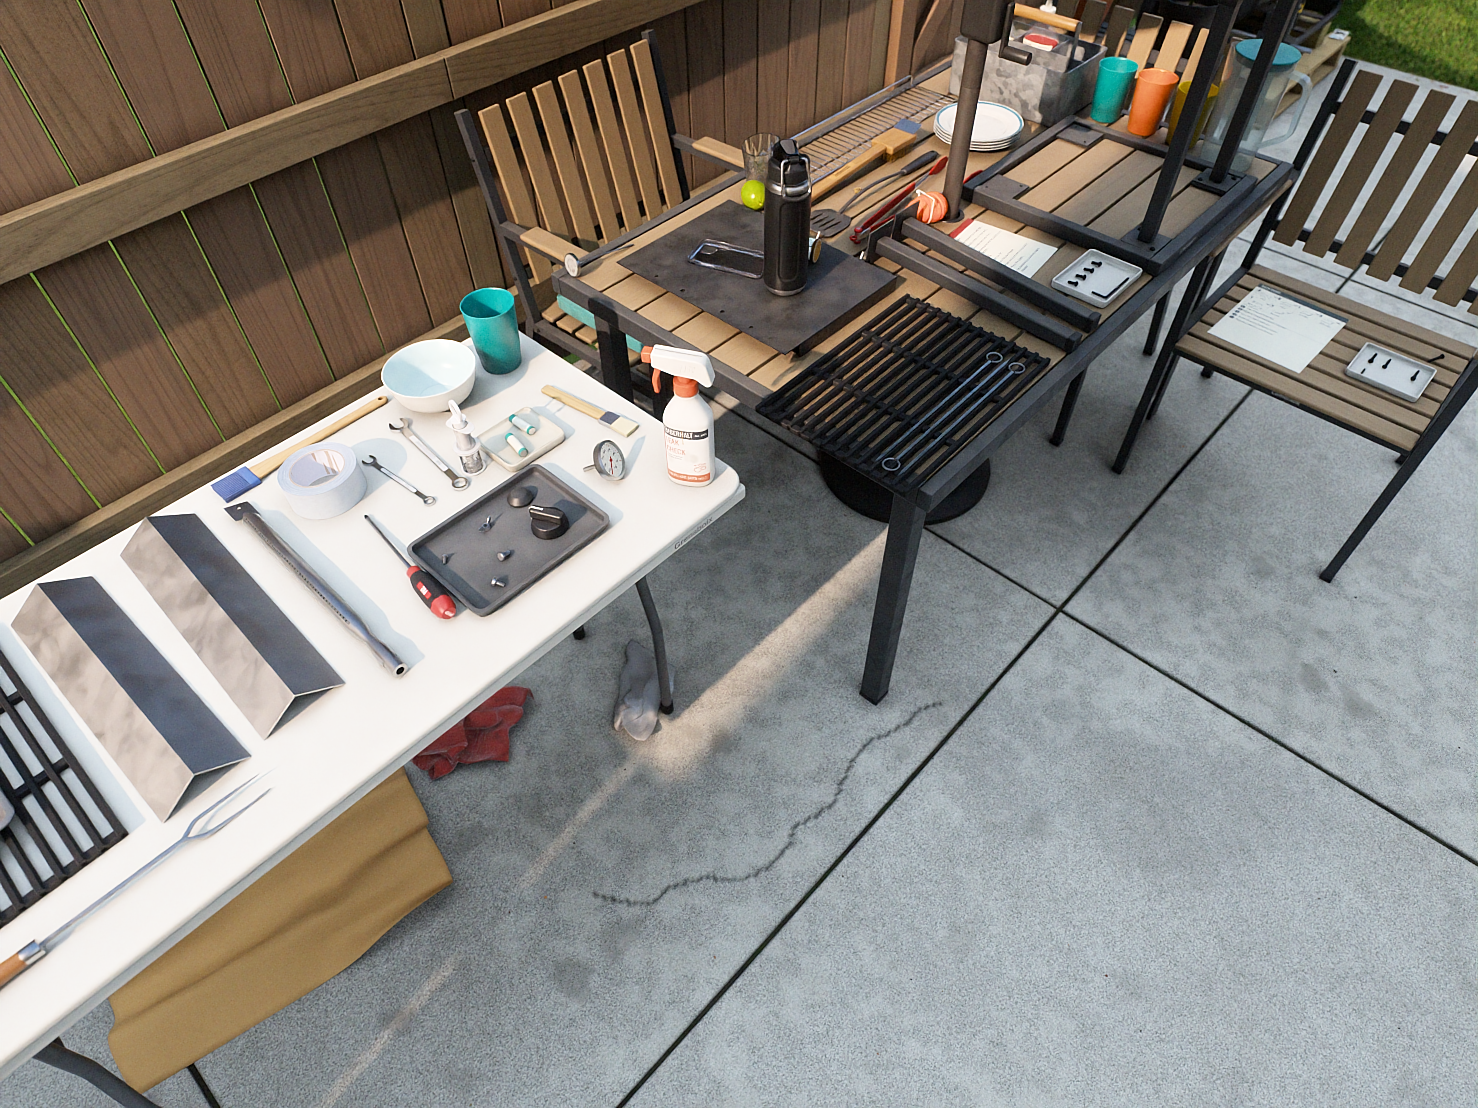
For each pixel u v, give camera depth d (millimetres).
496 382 1541
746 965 1642
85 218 1591
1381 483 2388
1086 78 2146
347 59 1815
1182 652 2055
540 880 1742
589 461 1413
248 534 1325
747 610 2150
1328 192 3357
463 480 1388
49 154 1537
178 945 1635
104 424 1837
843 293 1674
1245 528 2293
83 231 1599
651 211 2312
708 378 1227
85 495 1882
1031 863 1749
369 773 1080
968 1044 1548
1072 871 1738
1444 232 1995
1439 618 2105
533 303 2162
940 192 1921
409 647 1192
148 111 1611
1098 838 1779
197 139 1692
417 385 1519
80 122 1546
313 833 1065
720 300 1665
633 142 2200
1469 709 1949
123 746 1088
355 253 2047
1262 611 2126
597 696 2005
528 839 1795
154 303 1787
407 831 1782
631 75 2352
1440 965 1615
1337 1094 1489
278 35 1701
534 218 2073
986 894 1712
